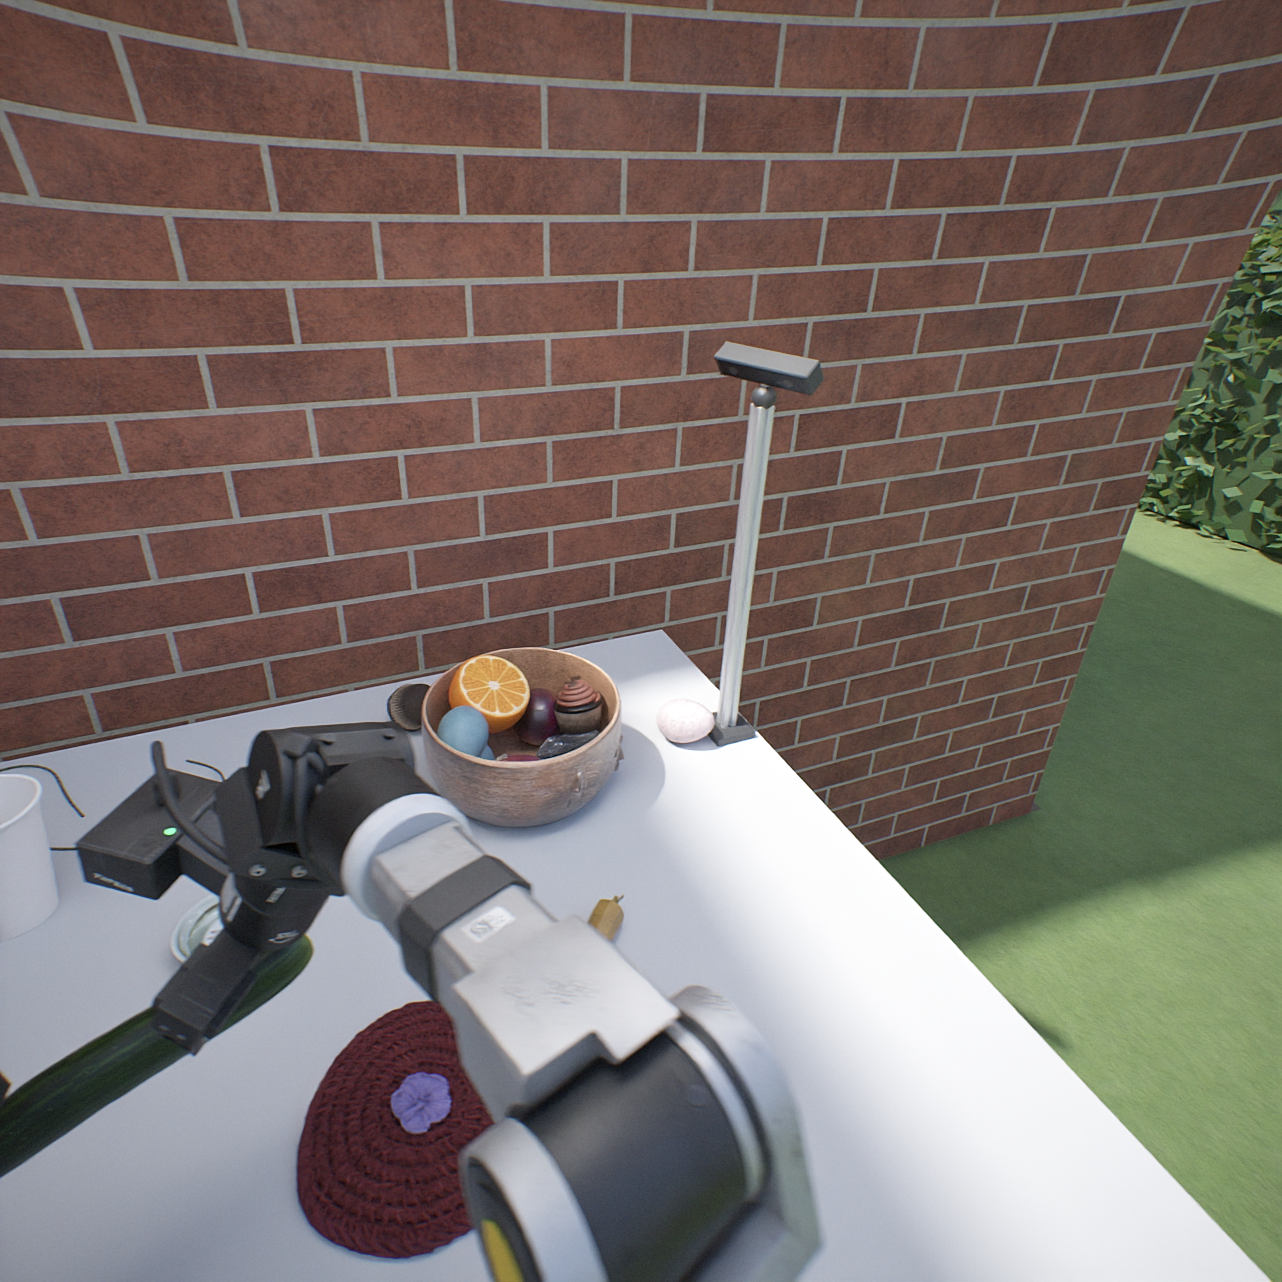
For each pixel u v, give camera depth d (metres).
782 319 1.381
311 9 0.983
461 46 1.048
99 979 0.837
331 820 0.396
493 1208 0.255
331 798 0.404
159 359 1.070
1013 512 1.804
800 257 1.344
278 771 0.423
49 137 0.953
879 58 1.255
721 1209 0.266
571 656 1.121
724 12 1.146
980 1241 0.672
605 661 1.335
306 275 1.089
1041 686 2.131
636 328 1.290
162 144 0.984
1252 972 1.989
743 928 0.896
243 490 1.176
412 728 1.155
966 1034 0.805
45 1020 0.805
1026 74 1.359
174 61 0.961
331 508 1.233
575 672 1.129
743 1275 0.272
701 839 1.004
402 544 1.300
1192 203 1.604
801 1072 0.766
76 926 0.888
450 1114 0.721
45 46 0.929
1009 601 1.933
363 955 0.857
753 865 0.972
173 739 1.144
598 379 1.302
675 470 1.430
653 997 0.292
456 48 1.046
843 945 0.883
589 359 1.282
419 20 1.022
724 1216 0.268
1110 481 1.876
